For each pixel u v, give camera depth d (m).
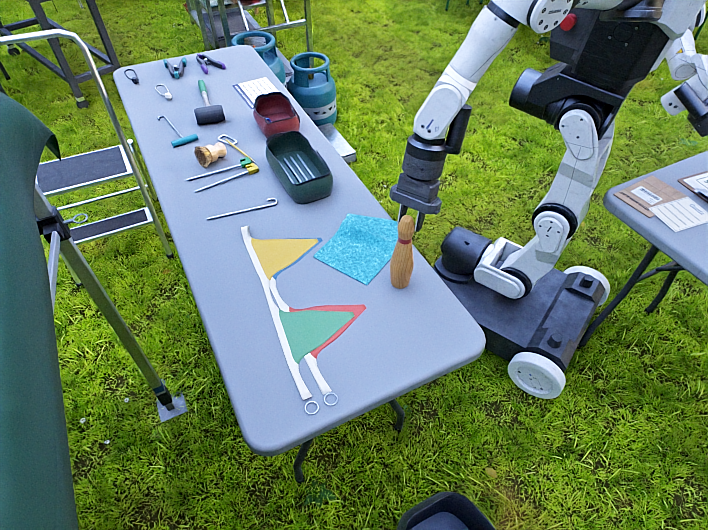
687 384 1.885
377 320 1.177
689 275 2.243
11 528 0.449
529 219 2.509
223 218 1.422
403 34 4.009
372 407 1.048
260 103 1.762
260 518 1.562
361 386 1.059
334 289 1.242
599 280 1.956
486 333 1.875
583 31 1.159
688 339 2.004
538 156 2.857
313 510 1.577
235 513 1.572
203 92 1.848
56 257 0.985
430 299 1.221
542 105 1.357
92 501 1.599
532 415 1.795
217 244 1.350
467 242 1.906
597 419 1.767
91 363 1.939
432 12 4.267
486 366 1.931
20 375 0.565
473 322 1.174
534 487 1.627
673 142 2.965
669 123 3.074
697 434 1.723
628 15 0.933
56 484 0.543
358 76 3.536
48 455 0.550
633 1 0.906
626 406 1.822
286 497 1.603
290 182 1.429
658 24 1.042
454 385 1.848
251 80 1.975
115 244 2.359
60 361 1.930
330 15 4.264
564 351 1.737
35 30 3.933
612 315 2.074
